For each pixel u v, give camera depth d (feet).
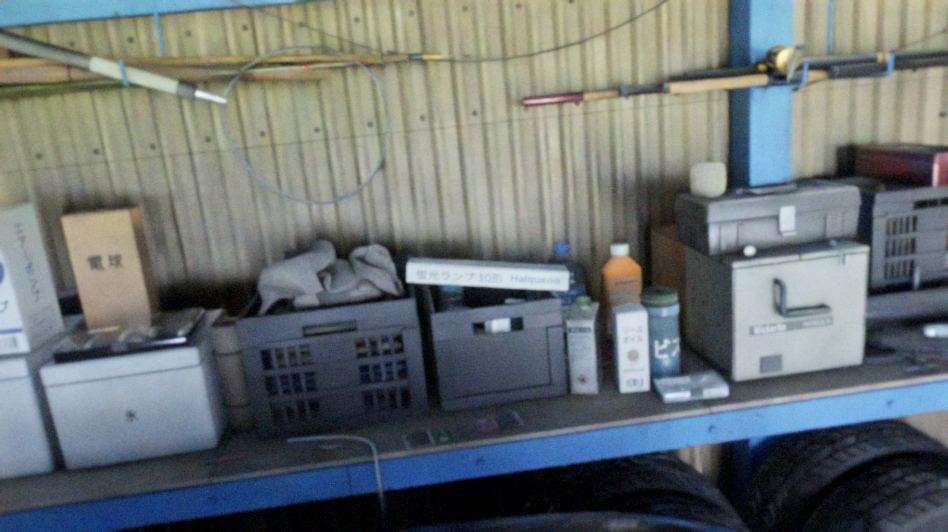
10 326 4.461
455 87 6.439
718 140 6.822
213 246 6.521
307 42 6.241
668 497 5.872
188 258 6.522
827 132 6.962
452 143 6.599
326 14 6.204
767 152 6.475
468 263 5.085
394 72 6.384
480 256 6.858
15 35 4.670
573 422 4.575
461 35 6.367
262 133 6.363
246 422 4.909
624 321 4.805
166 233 6.503
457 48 6.339
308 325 4.577
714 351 5.130
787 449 6.795
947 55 6.161
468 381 4.883
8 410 4.448
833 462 6.327
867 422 6.672
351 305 4.601
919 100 6.999
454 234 6.795
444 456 4.440
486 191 6.744
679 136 6.826
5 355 4.475
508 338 4.846
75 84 4.973
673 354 5.068
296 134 6.414
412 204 6.690
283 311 5.148
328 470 4.374
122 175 6.325
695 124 6.799
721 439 4.635
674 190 6.951
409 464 4.426
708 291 5.110
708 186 5.015
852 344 4.910
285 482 4.361
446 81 6.454
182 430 4.628
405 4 6.257
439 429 4.653
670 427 4.571
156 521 4.327
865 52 6.829
